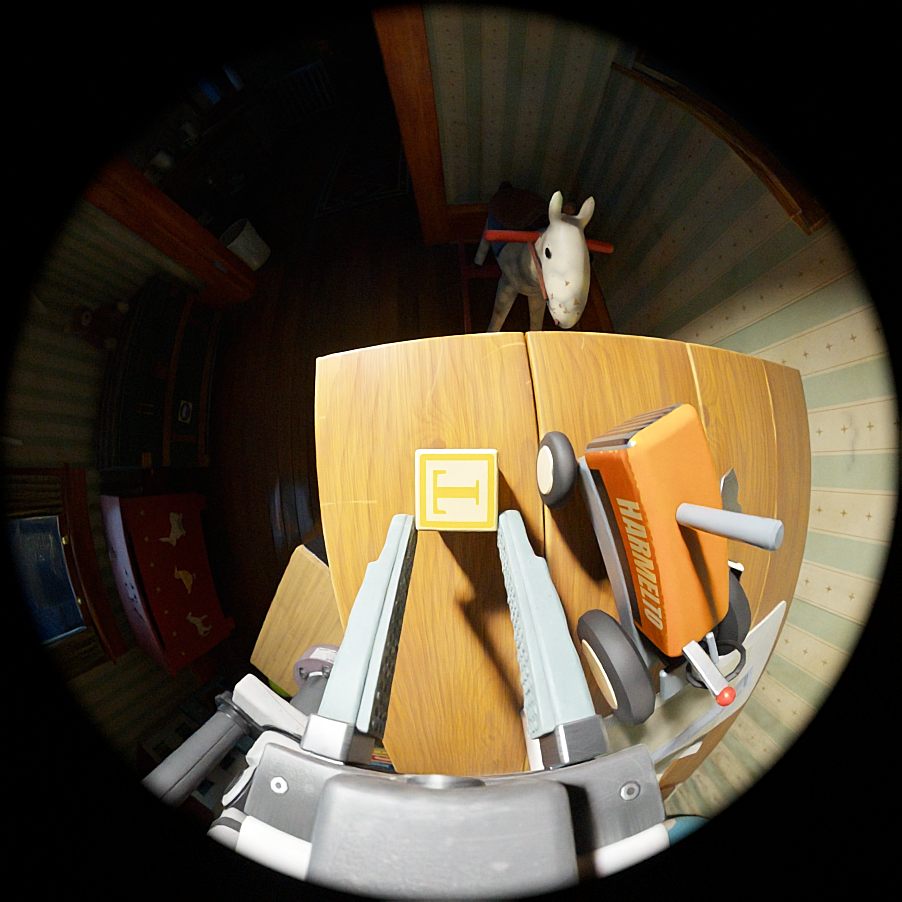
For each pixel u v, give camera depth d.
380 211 0.970
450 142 0.439
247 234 0.787
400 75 0.178
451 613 0.157
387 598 0.078
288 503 0.942
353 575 0.162
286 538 0.939
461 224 0.822
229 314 1.016
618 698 0.074
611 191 0.416
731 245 0.178
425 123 0.353
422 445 0.162
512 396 0.159
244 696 0.171
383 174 0.983
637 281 0.488
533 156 0.475
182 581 0.713
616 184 0.381
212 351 0.952
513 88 0.223
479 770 0.146
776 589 0.125
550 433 0.130
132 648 0.439
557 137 0.378
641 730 0.131
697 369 0.148
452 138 0.423
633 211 0.382
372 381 0.166
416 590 0.159
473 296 0.917
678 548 0.065
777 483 0.134
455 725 0.152
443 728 0.152
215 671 0.938
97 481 0.522
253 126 0.658
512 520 0.114
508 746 0.147
